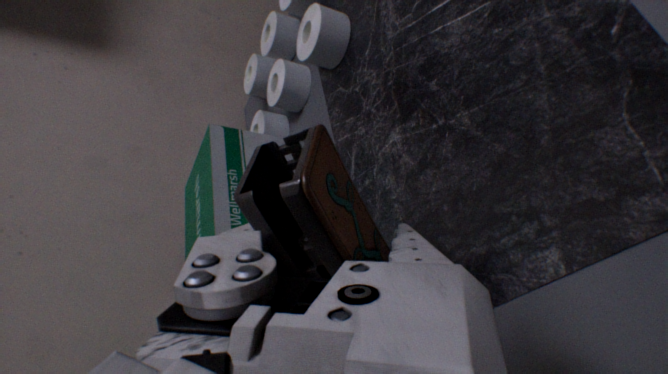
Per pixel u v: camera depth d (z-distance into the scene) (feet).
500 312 0.872
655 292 0.642
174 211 2.113
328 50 1.552
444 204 1.040
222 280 0.288
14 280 1.649
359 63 1.481
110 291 1.784
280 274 0.459
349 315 0.257
